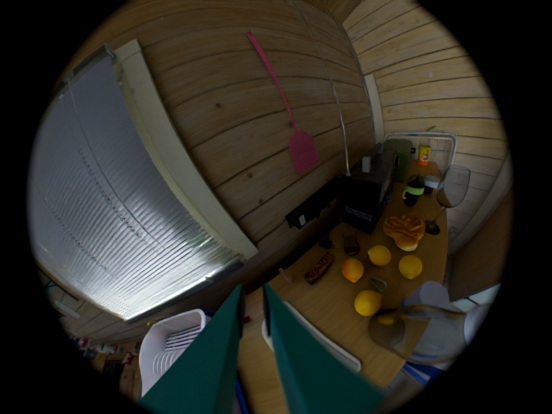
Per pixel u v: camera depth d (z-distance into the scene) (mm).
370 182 212
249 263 367
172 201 172
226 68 157
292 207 378
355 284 201
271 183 313
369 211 252
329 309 182
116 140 81
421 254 134
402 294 109
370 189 220
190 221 200
